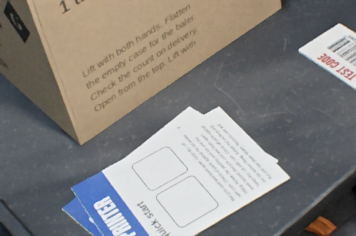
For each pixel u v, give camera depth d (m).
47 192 0.638
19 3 0.580
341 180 0.594
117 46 0.643
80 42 0.614
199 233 0.581
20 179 0.655
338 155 0.611
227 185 0.605
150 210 0.601
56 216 0.617
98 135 0.677
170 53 0.689
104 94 0.660
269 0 0.743
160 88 0.702
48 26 0.586
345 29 0.716
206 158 0.630
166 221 0.590
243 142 0.636
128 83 0.672
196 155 0.634
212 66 0.716
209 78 0.705
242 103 0.674
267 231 0.571
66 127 0.676
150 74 0.685
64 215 0.617
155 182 0.621
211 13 0.698
